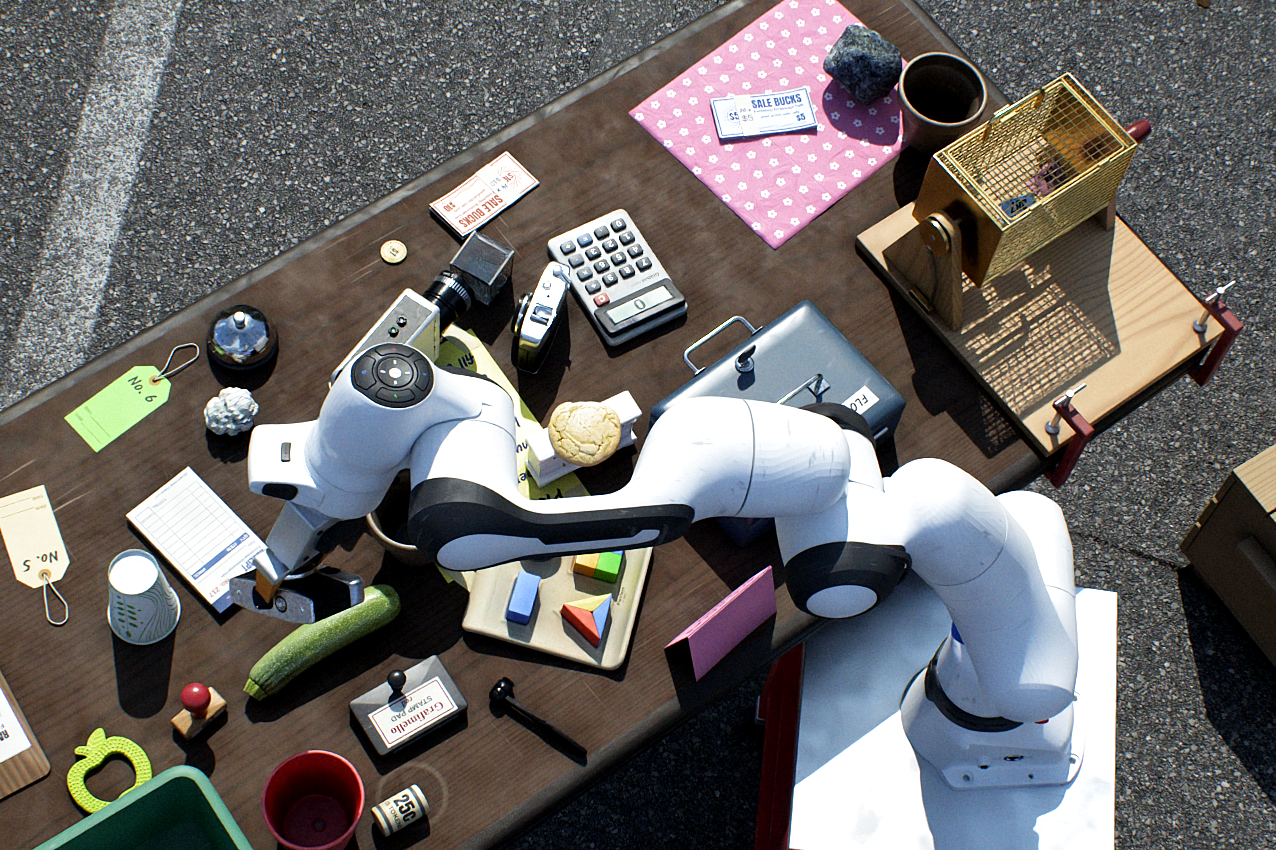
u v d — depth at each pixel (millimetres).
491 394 2030
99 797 2428
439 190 2825
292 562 2133
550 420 2597
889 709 2717
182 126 3721
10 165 3658
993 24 3967
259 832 2426
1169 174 3849
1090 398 2747
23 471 2598
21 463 2603
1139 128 2860
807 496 2096
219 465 2623
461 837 2442
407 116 3769
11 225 3606
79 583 2540
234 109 3746
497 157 2856
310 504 2055
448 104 3788
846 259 2830
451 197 2816
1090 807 2682
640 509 2020
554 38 3870
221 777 2450
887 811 2657
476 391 2018
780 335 2665
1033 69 3928
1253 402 3652
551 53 3855
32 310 3538
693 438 2057
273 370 2687
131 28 3804
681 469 2043
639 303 2751
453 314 2658
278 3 3854
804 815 2646
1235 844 3299
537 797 2470
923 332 2790
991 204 2632
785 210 2856
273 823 2362
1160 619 3458
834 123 2925
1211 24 4009
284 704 2495
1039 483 3549
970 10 3977
